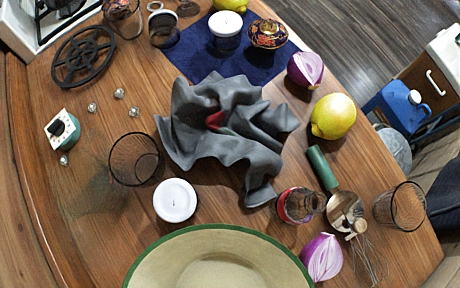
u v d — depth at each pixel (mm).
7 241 243
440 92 957
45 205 365
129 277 273
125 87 472
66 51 509
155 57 490
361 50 1556
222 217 403
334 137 396
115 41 484
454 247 361
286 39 435
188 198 352
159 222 402
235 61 482
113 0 465
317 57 421
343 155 428
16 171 347
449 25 1717
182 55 489
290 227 397
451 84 885
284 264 297
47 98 473
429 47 905
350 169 421
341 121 376
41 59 508
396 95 1006
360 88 1469
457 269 297
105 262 381
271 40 425
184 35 503
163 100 462
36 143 432
